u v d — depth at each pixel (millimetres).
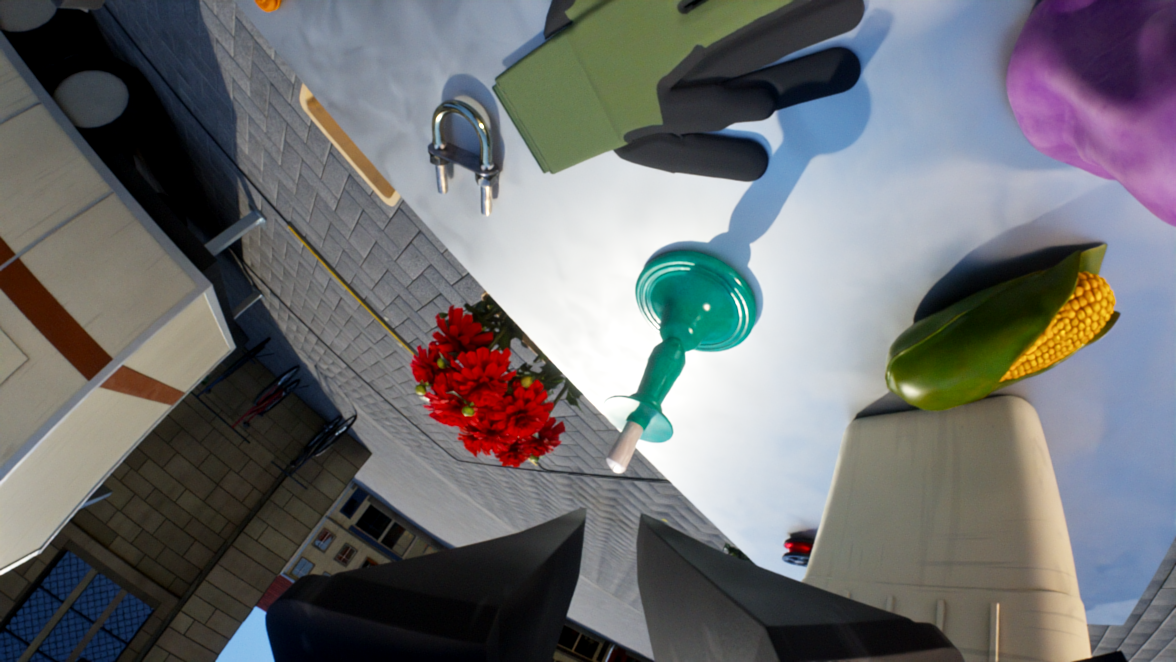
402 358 2371
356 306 2146
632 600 5716
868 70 176
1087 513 292
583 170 296
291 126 1263
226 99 1323
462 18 243
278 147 1394
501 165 324
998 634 159
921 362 224
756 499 542
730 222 275
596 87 234
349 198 1419
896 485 270
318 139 1250
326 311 2482
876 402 327
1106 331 164
